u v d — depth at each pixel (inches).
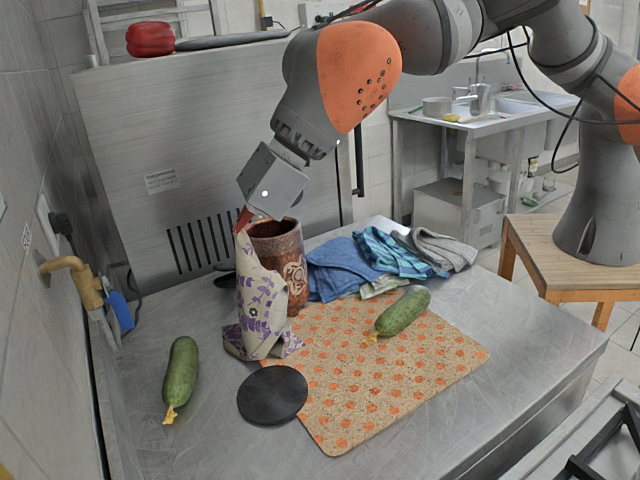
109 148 30.18
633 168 33.75
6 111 21.09
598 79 28.37
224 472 19.61
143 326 30.84
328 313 30.23
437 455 19.44
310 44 20.73
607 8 135.38
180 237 36.00
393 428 21.16
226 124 34.34
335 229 44.90
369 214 110.72
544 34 26.53
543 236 41.57
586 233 36.55
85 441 15.55
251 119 35.32
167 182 33.57
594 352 24.29
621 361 66.02
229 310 31.84
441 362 24.82
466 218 89.70
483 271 33.42
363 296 31.07
